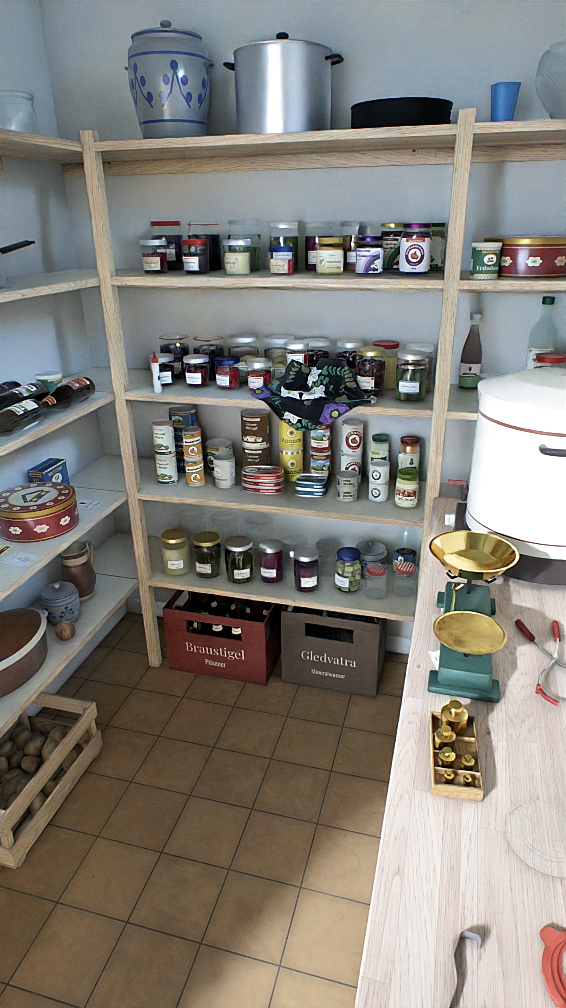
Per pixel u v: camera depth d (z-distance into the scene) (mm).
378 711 2254
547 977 677
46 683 1832
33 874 1707
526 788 910
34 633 1831
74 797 1935
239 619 2289
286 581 2303
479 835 842
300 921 1583
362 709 2264
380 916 746
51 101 2037
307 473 2321
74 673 2467
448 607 1245
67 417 1803
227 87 1897
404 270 1740
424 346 1929
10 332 1960
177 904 1627
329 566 2398
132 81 1715
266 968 1485
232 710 2269
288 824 1838
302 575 2199
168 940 1546
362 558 2265
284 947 1527
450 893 770
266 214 2016
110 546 2571
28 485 1992
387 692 2343
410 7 1702
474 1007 658
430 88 1765
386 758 2057
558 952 702
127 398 2036
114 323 1939
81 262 2246
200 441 2174
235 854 1753
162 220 2110
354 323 2083
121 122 2017
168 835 1810
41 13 1948
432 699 1080
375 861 1728
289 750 2094
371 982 681
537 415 1257
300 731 2171
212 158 1967
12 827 1818
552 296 1897
